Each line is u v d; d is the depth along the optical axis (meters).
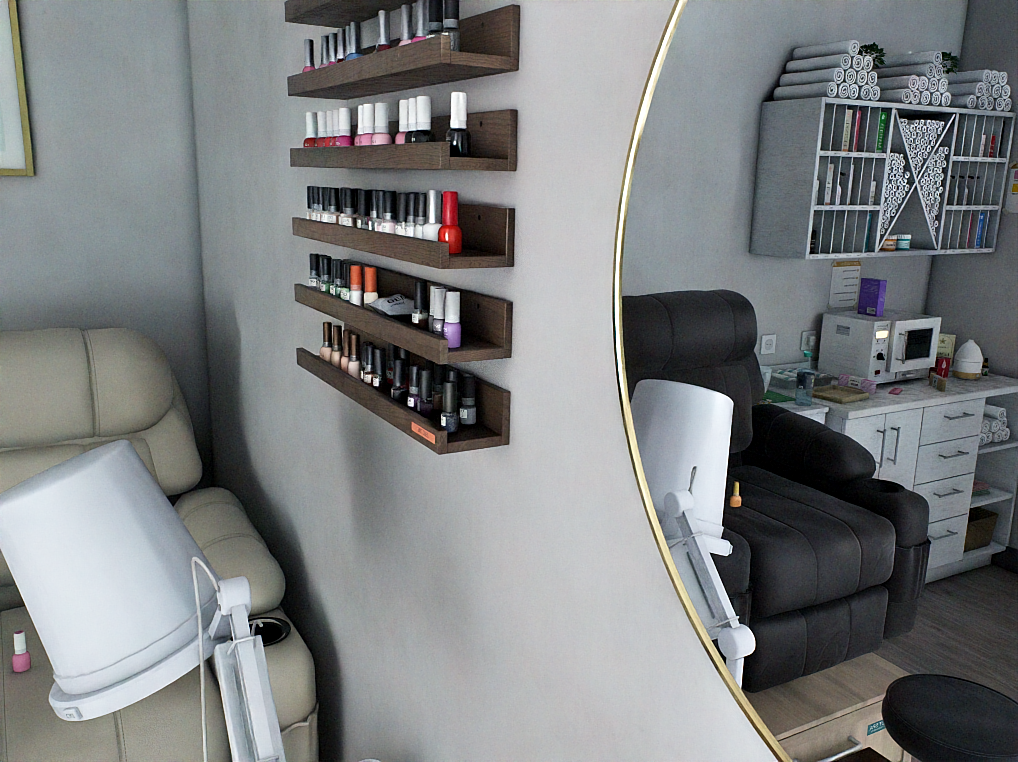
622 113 0.871
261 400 2.209
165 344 2.677
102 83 2.459
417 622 1.451
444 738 1.395
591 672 1.011
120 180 2.528
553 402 1.029
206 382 2.760
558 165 0.976
